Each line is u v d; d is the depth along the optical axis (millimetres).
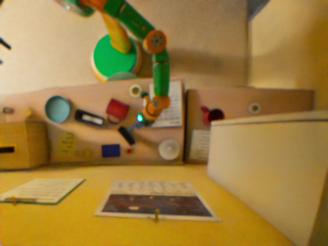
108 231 398
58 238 382
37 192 678
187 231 377
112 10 612
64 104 1172
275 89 887
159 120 1059
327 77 738
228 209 465
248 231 358
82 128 1192
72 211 511
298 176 295
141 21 623
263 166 405
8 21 1889
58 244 361
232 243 324
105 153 1189
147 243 347
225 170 623
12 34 1921
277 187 355
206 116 951
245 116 966
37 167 1248
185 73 1653
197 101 1010
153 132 1098
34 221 463
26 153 1058
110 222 437
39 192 677
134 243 350
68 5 694
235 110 971
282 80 1086
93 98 1127
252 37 1375
